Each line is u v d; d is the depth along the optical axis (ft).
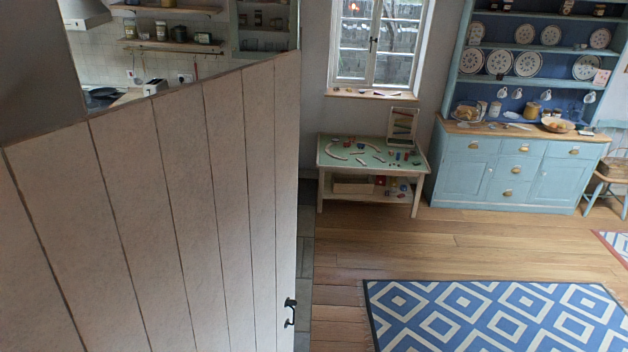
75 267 2.446
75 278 2.470
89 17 10.659
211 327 4.019
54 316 2.428
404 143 13.265
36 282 2.260
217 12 11.010
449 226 12.524
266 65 3.459
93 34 12.039
